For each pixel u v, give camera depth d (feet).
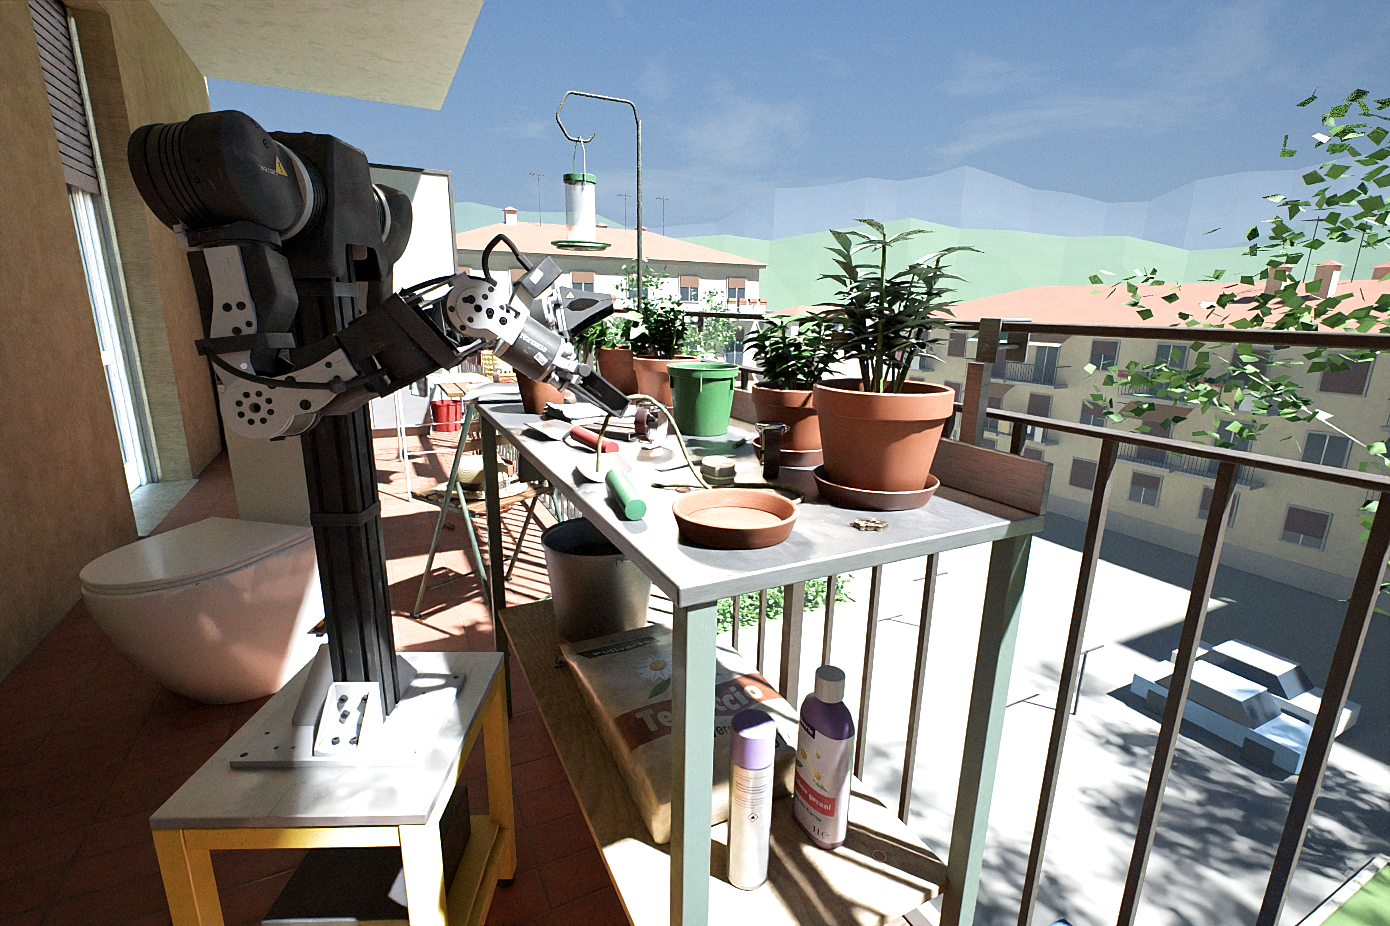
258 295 1.945
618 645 4.194
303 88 17.996
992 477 2.503
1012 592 2.396
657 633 4.390
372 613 2.807
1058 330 2.316
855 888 2.754
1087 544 2.358
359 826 2.472
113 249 11.157
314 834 2.470
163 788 4.631
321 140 2.279
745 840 2.671
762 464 2.850
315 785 2.595
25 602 6.385
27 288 7.050
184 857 2.465
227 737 5.181
